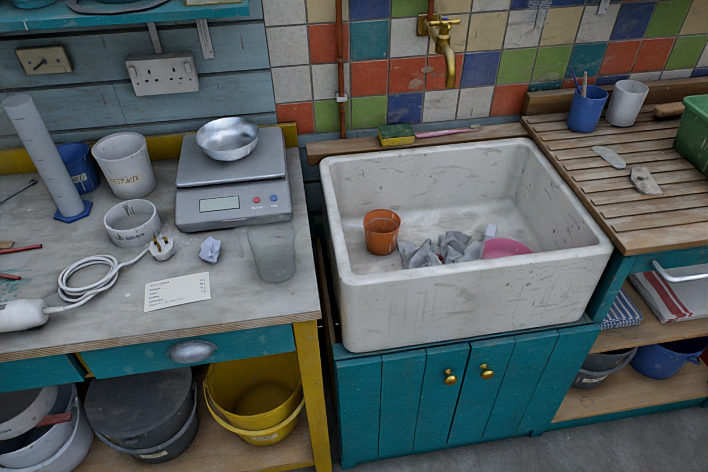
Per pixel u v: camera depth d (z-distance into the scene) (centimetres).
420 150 133.4
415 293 103.8
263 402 160.8
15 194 124.1
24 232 113.7
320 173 127.1
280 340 105.3
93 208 119.8
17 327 90.3
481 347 118.3
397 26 122.4
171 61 115.7
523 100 142.8
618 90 131.4
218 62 121.2
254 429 139.9
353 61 126.9
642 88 133.5
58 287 100.7
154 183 124.9
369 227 137.5
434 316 110.3
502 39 129.2
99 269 105.1
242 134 124.4
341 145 134.7
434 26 118.1
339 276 101.3
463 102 140.0
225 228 114.2
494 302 110.5
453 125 144.5
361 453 147.2
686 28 135.7
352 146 134.3
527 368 128.8
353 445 142.7
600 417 165.7
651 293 145.2
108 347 93.8
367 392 123.9
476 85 137.0
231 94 127.3
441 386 127.9
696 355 156.3
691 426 167.5
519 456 160.7
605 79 142.4
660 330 138.6
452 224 144.3
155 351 101.0
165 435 136.5
